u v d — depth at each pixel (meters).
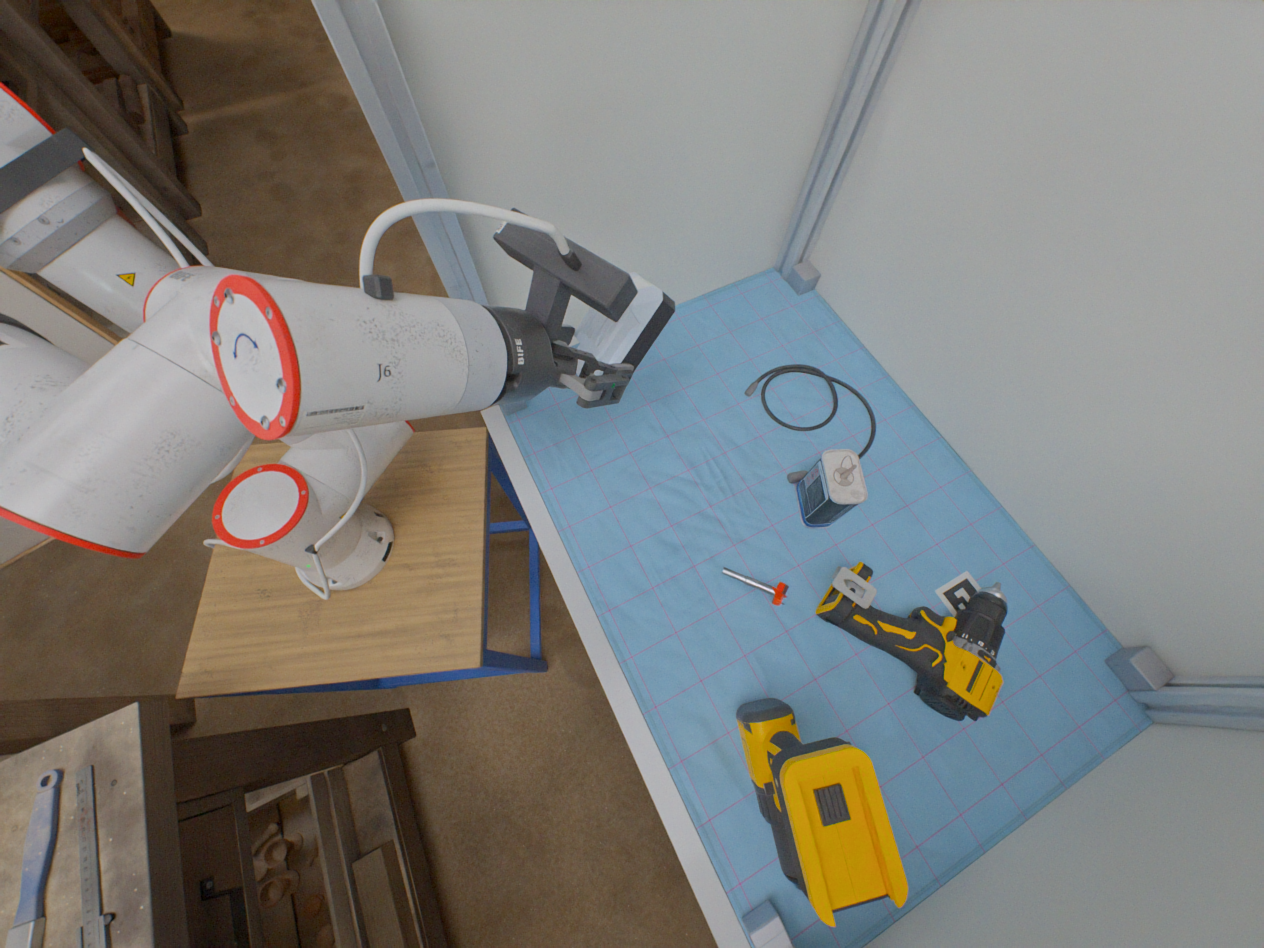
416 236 2.060
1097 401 0.526
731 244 0.767
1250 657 0.497
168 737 0.588
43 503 0.232
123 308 0.478
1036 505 0.644
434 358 0.277
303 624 0.750
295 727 0.865
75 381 0.255
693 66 0.500
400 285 1.947
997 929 0.430
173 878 0.526
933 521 0.682
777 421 0.737
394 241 2.046
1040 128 0.471
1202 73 0.367
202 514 1.542
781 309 0.834
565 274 0.352
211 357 0.264
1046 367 0.559
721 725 0.572
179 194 1.984
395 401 0.267
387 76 0.360
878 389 0.771
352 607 0.762
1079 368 0.529
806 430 0.732
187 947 0.511
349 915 0.911
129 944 0.481
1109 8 0.396
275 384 0.224
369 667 0.727
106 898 0.496
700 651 0.605
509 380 0.350
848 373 0.782
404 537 0.810
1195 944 0.337
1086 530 0.597
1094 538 0.592
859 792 0.391
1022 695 0.592
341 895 0.913
